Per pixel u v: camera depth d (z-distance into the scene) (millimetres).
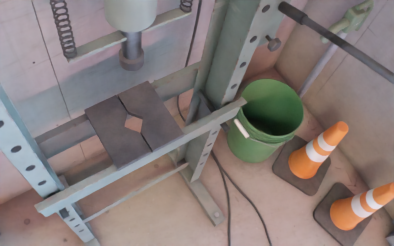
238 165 1856
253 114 1941
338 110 1840
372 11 1386
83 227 1322
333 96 1827
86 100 1322
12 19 827
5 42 872
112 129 963
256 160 1834
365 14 1203
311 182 1840
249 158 1816
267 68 2129
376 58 1480
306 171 1796
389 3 1297
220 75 1080
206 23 1353
